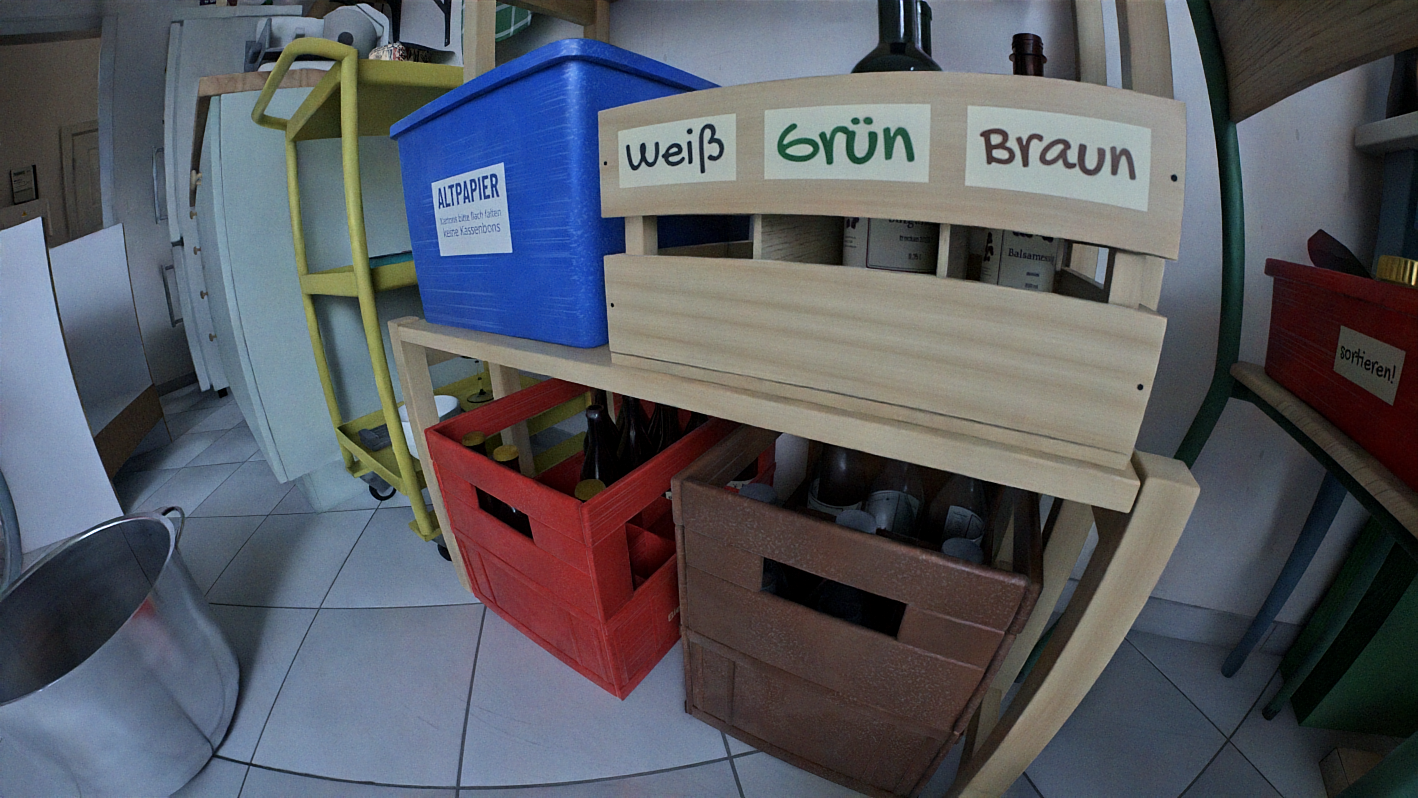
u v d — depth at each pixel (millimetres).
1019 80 150
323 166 677
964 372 208
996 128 163
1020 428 201
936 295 204
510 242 363
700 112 232
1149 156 131
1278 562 363
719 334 275
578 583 446
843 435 245
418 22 904
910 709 316
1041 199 164
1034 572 244
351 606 597
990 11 394
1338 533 290
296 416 743
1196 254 365
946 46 441
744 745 451
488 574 578
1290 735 244
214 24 921
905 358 222
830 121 200
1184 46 279
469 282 417
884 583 290
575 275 340
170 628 294
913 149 186
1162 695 400
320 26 586
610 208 285
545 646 558
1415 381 70
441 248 424
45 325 420
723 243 405
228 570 608
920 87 173
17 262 322
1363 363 111
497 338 410
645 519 724
